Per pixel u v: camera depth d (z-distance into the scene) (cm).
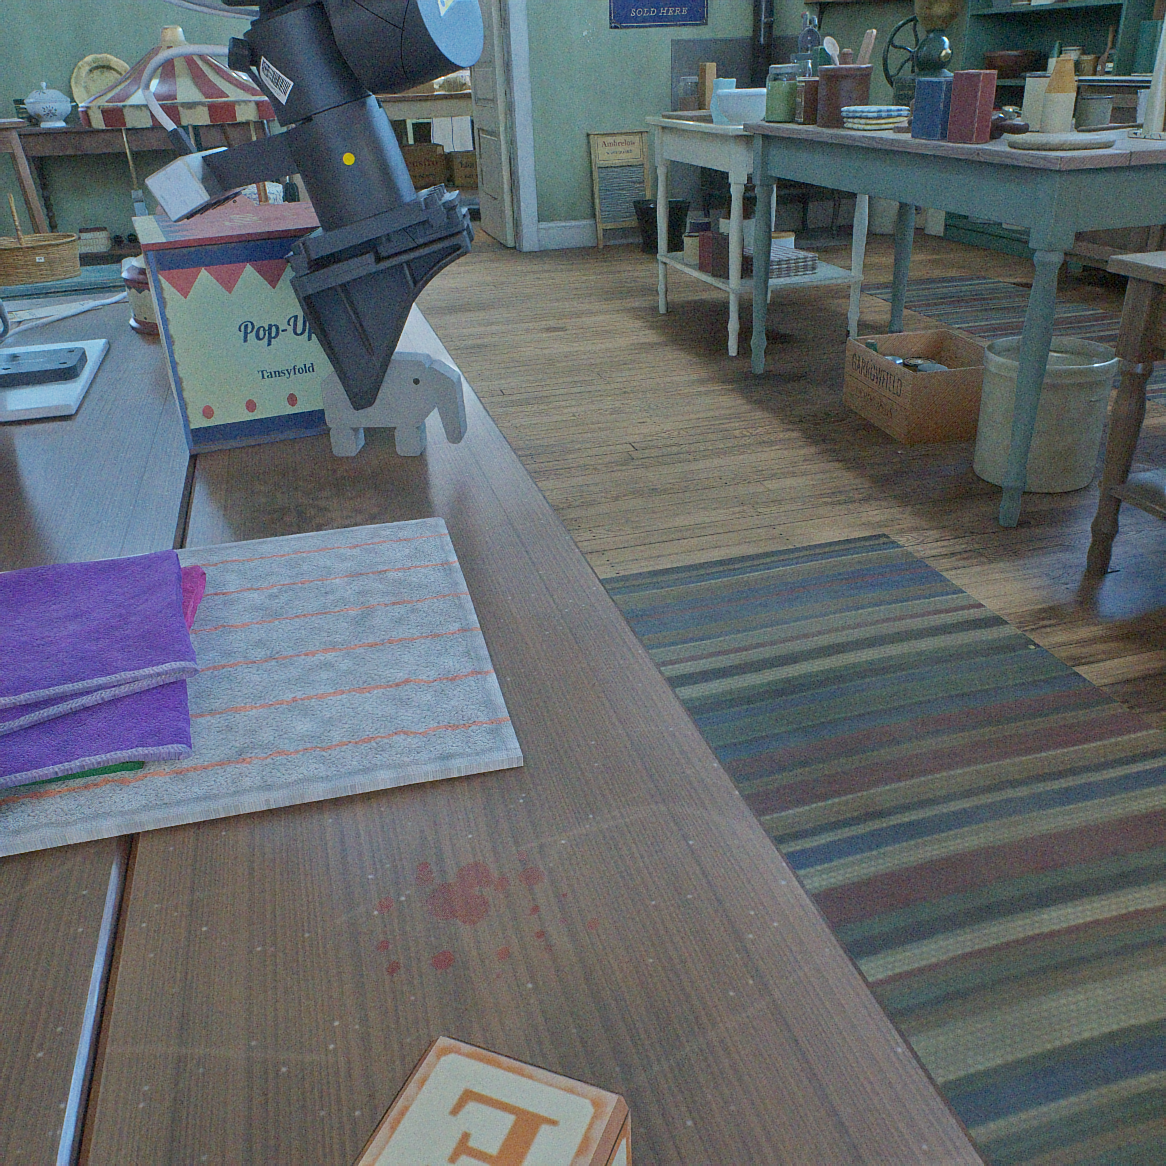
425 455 65.1
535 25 554.6
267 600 46.9
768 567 221.2
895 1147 23.1
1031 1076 110.3
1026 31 549.3
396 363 62.3
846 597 207.9
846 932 129.2
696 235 405.9
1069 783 153.4
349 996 27.4
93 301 113.0
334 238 56.9
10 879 31.9
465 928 29.4
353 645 43.0
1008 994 119.9
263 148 57.1
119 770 35.7
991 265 512.1
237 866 32.0
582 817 33.5
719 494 260.0
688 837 32.5
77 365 81.9
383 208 57.4
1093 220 209.2
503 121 583.9
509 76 565.0
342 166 56.1
